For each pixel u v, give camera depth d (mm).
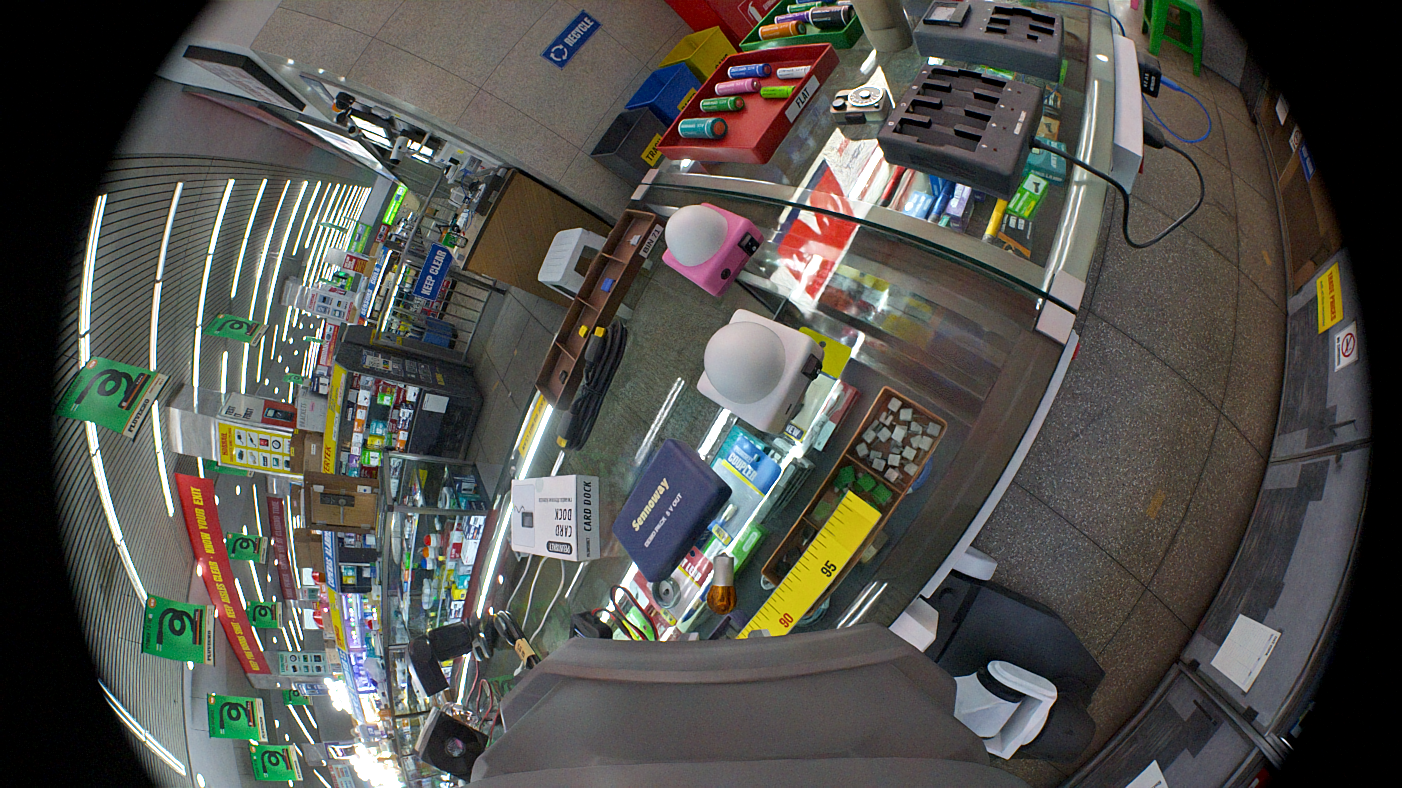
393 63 624
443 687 408
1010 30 140
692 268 300
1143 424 603
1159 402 568
